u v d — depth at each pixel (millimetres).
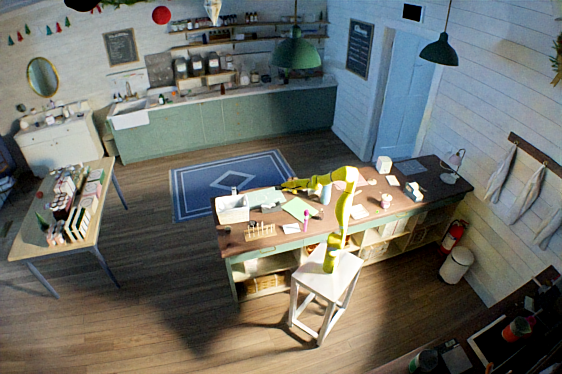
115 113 4004
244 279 2306
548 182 1692
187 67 4103
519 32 1621
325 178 1818
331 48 4538
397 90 3697
